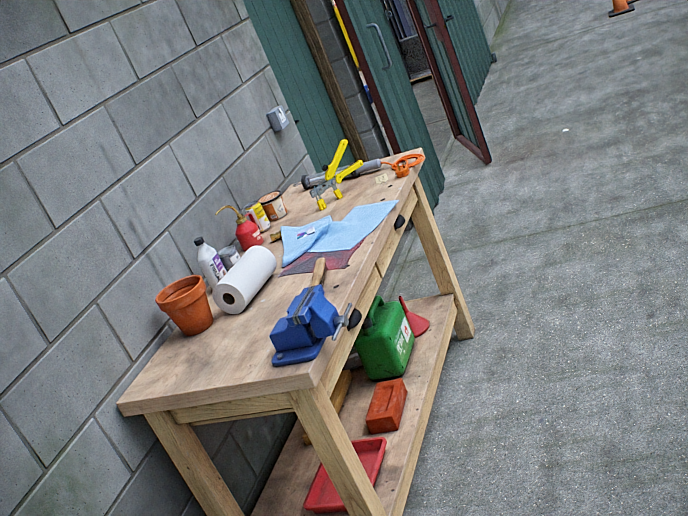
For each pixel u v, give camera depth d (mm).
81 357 2008
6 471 1704
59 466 1853
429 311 3206
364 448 2514
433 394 2800
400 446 2481
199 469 2179
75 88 2200
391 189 2771
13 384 1785
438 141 6119
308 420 1960
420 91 7895
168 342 2304
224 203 2829
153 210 2428
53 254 1992
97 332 2084
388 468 2405
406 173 2843
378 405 2634
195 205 2653
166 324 2375
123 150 2349
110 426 2050
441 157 5734
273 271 2443
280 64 3871
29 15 2077
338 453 1993
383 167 3040
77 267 2065
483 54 7418
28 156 1976
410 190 3019
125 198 2312
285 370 1879
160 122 2561
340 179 2888
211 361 2078
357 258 2328
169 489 2211
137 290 2275
